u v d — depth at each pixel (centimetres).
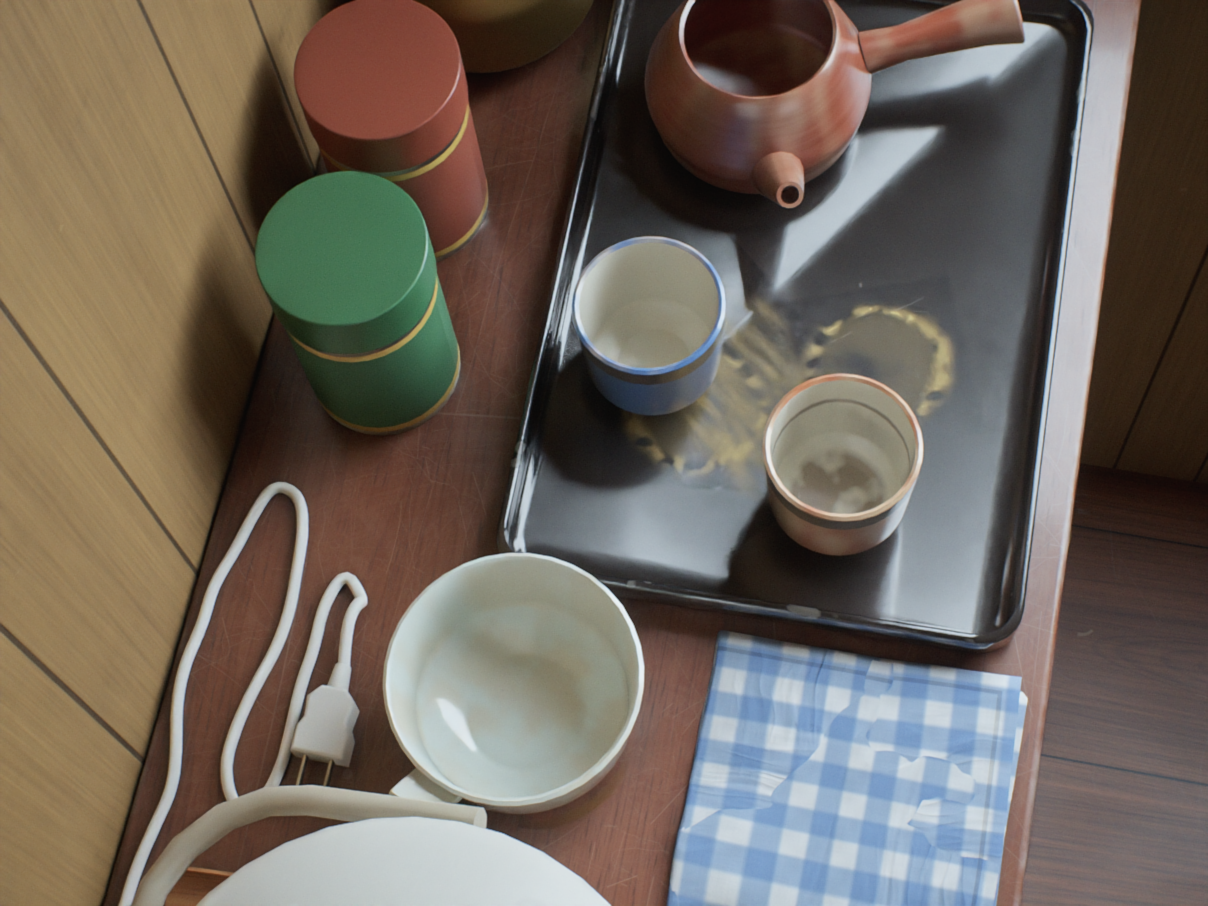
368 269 94.0
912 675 98.0
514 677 98.8
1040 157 107.6
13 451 79.4
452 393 105.5
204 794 98.6
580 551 101.4
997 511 100.6
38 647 85.0
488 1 104.6
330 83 97.9
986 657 98.3
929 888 93.9
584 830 96.7
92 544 89.0
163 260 91.7
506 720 98.1
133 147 86.2
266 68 101.1
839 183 107.9
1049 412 102.7
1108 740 177.2
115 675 94.4
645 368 96.8
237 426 105.9
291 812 81.0
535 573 95.8
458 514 103.0
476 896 71.4
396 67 97.9
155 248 90.5
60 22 77.2
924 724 96.9
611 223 108.0
